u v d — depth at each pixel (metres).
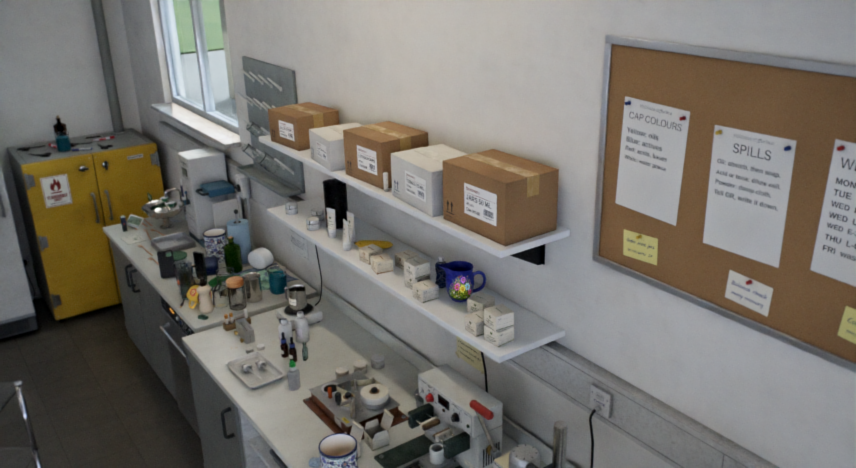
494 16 2.446
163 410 4.669
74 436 4.445
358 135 2.816
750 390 1.978
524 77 2.398
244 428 3.252
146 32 5.503
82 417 4.617
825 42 1.620
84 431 4.488
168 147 5.718
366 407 2.936
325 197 3.339
